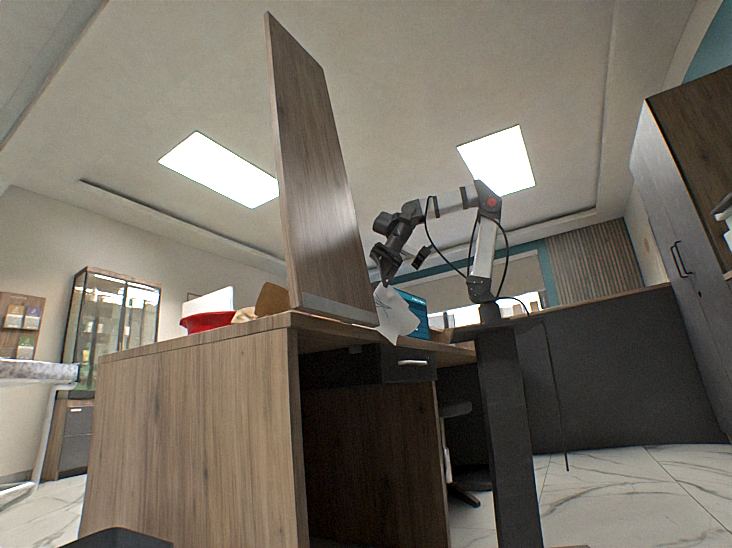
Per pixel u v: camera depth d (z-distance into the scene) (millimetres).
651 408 2070
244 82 2416
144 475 790
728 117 1584
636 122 2849
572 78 2552
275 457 595
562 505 1338
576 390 2343
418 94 2698
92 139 2516
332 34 2126
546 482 1683
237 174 3440
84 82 1860
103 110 2272
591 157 3607
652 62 2244
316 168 905
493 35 2188
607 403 2216
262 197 3896
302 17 1988
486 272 1001
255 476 609
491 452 868
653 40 2082
